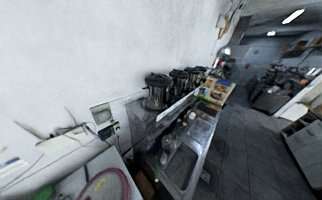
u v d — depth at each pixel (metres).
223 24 1.475
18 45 0.285
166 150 0.945
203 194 1.188
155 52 0.749
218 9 1.354
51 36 0.325
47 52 0.333
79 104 0.487
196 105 1.861
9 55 0.281
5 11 0.250
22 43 0.289
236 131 2.256
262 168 1.532
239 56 2.927
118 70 0.572
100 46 0.447
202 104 2.024
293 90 2.593
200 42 1.373
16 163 0.398
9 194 0.426
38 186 0.508
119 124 0.746
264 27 3.425
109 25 0.439
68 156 0.565
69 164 0.594
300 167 1.588
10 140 0.357
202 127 1.317
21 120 0.356
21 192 0.459
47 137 0.443
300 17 2.620
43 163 0.478
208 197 1.166
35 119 0.385
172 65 1.042
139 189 0.938
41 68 0.339
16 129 0.356
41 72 0.343
